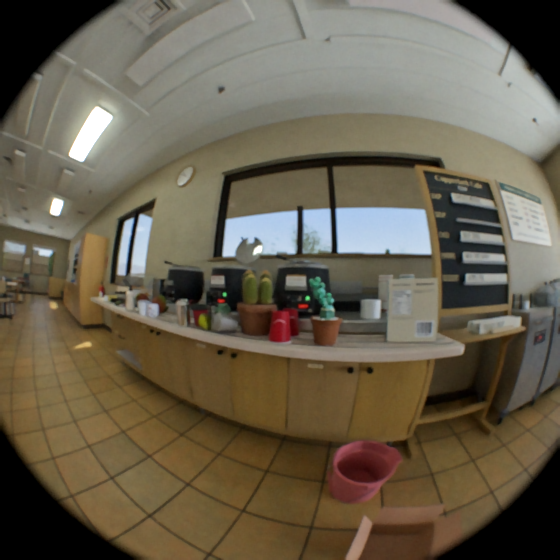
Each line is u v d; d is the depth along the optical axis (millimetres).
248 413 890
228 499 369
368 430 688
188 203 1925
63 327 1699
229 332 741
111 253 2655
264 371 886
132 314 867
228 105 1371
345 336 722
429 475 338
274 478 553
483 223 673
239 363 931
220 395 953
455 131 1052
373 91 1064
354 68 841
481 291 685
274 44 659
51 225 2780
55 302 3114
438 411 872
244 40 590
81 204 2589
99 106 689
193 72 836
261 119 1636
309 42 620
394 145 1291
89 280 2293
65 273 4926
